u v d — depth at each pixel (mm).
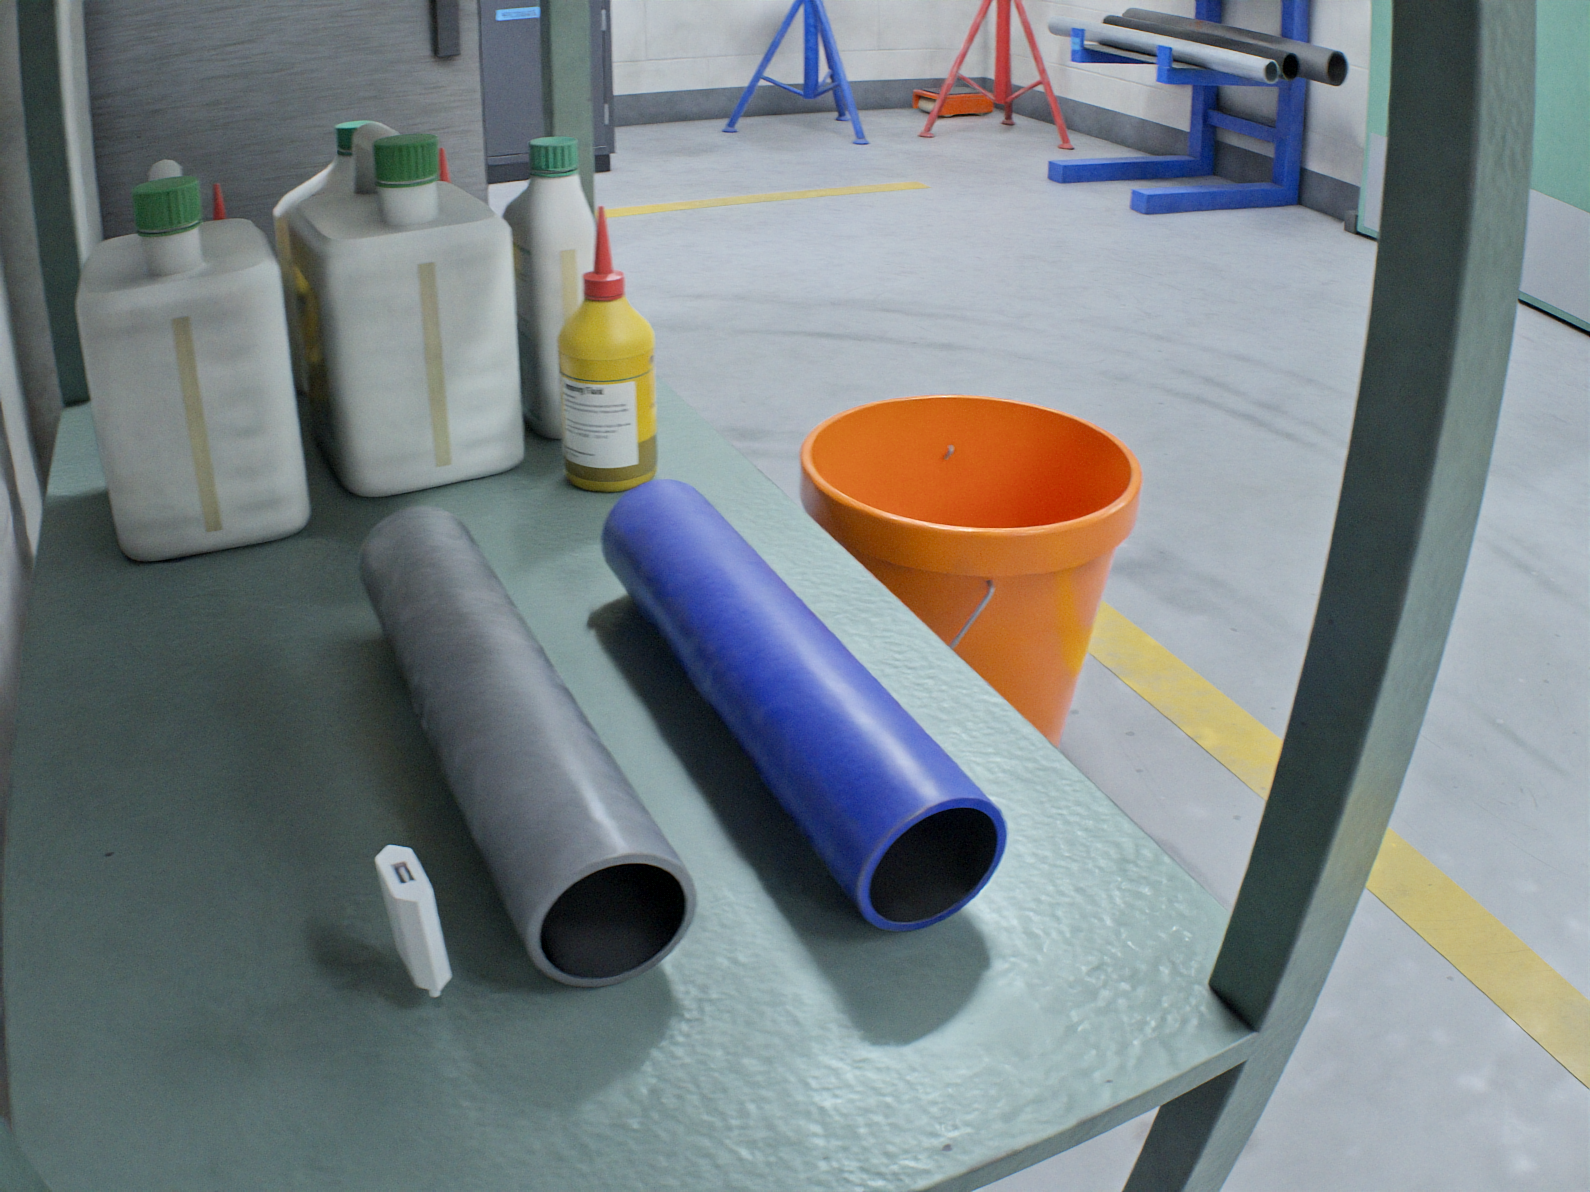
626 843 505
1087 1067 469
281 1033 490
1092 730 1134
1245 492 1574
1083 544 904
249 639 780
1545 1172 589
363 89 1612
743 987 524
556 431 1050
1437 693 1142
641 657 764
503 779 552
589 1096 468
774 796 644
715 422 1801
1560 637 1209
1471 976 784
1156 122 3608
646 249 2635
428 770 664
